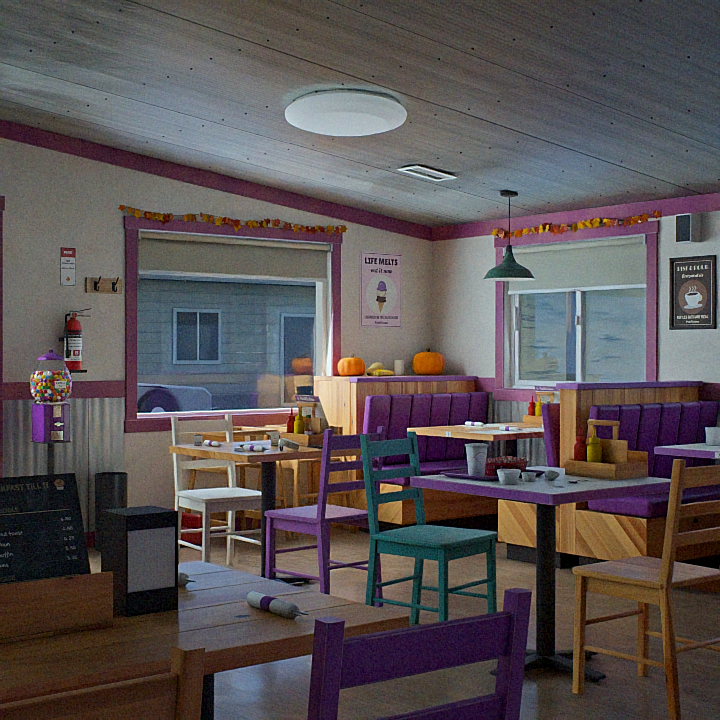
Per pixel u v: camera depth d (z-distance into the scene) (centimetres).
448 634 172.8
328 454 560.2
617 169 703.2
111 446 770.7
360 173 778.7
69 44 563.5
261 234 840.6
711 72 519.4
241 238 832.2
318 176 798.0
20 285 732.8
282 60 557.6
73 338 741.3
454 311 923.6
